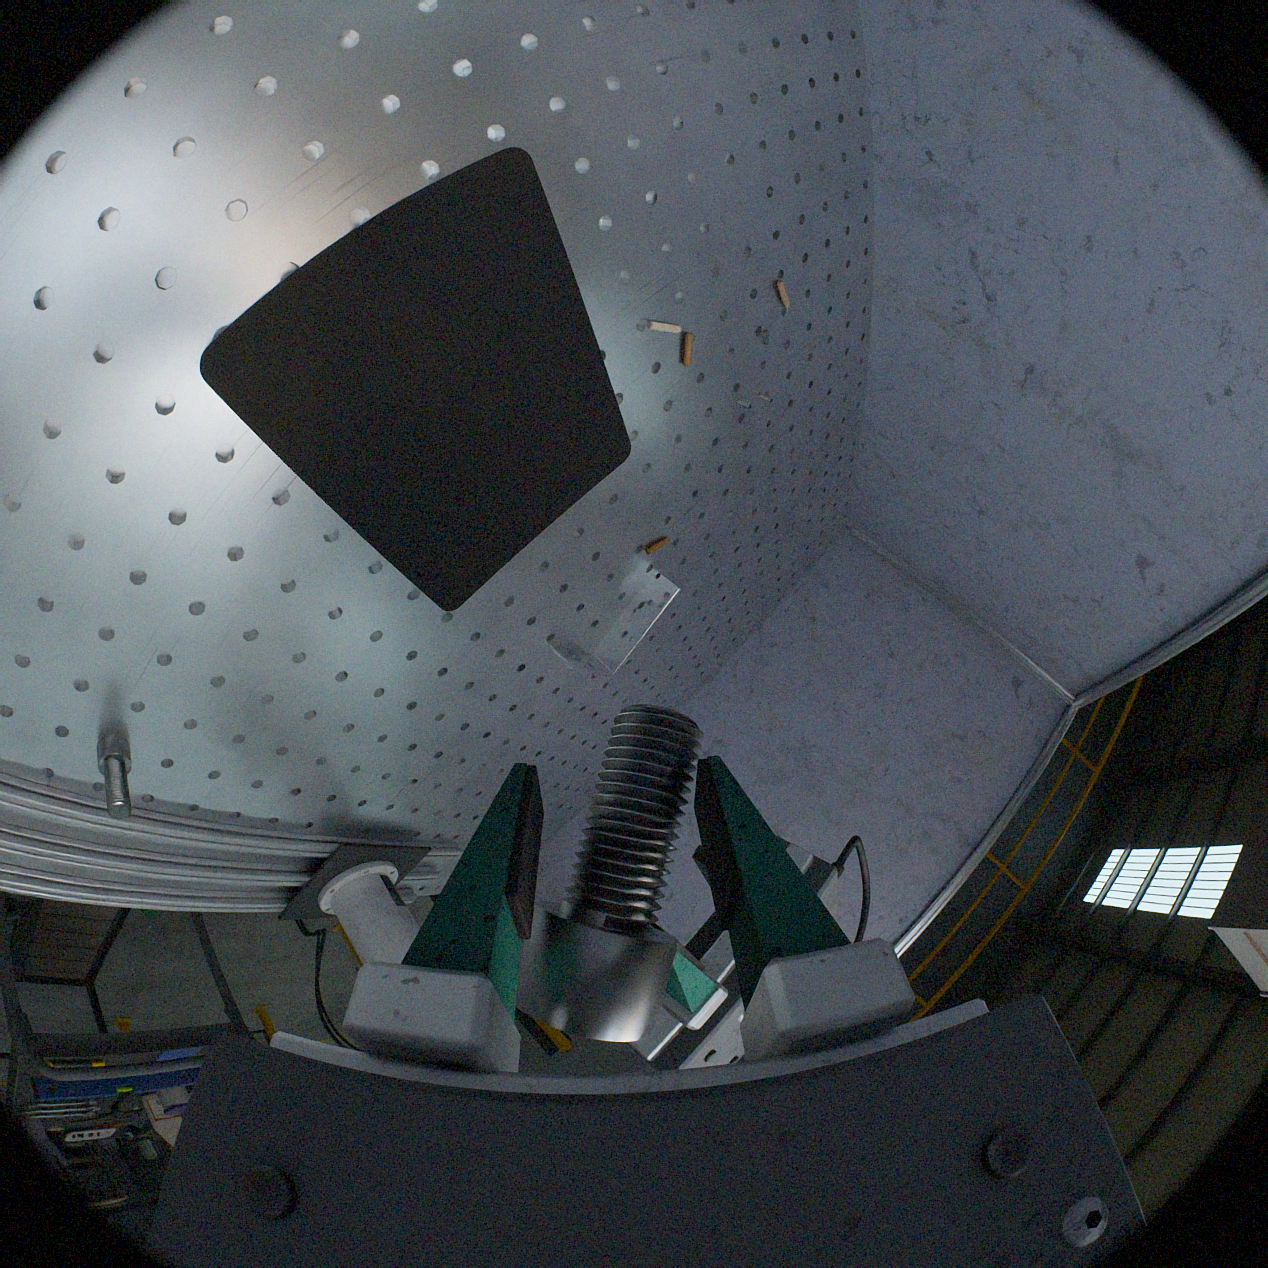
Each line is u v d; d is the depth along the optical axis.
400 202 0.198
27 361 0.101
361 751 0.477
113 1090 0.396
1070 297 0.342
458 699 0.543
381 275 0.224
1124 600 0.569
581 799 1.046
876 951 0.052
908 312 0.559
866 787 0.941
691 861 0.990
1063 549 0.632
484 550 0.431
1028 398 0.503
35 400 0.116
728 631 1.011
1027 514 0.656
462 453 0.352
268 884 0.451
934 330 0.549
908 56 0.229
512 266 0.274
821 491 0.899
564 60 0.178
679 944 0.115
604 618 0.651
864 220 0.464
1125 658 0.634
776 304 0.473
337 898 0.528
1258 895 0.340
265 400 0.224
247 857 0.430
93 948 0.892
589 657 0.663
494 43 0.149
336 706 0.417
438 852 0.698
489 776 0.703
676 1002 0.139
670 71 0.215
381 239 0.208
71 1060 0.321
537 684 0.639
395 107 0.157
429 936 0.059
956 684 0.954
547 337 0.332
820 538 1.064
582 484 0.463
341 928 2.361
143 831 0.289
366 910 0.521
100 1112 0.423
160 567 0.230
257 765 0.380
